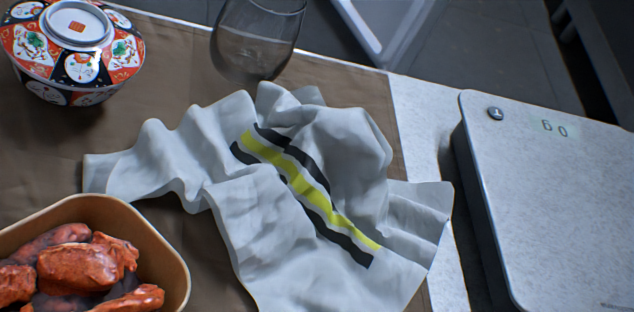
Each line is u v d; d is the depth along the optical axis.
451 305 0.692
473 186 0.775
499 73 2.665
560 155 0.810
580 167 0.808
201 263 0.626
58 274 0.524
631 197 0.806
